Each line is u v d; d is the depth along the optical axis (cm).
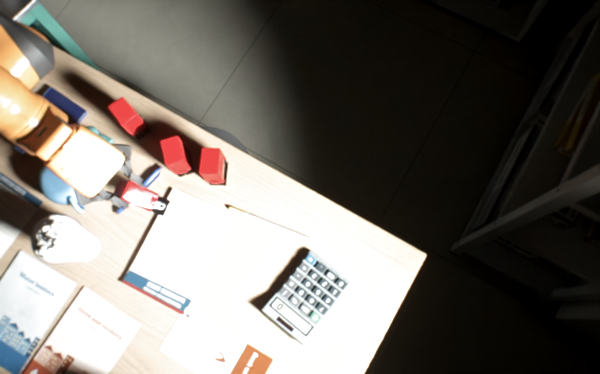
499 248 160.6
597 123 95.9
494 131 183.3
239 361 95.7
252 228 102.3
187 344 97.0
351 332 96.1
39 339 98.6
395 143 184.1
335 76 192.3
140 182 92.8
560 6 195.0
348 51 194.7
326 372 94.5
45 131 75.3
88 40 201.9
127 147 90.1
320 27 198.0
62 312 99.9
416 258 99.0
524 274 158.2
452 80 189.3
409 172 181.0
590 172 83.4
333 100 189.8
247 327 97.3
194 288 98.9
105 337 98.0
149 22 202.6
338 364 94.7
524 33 179.7
